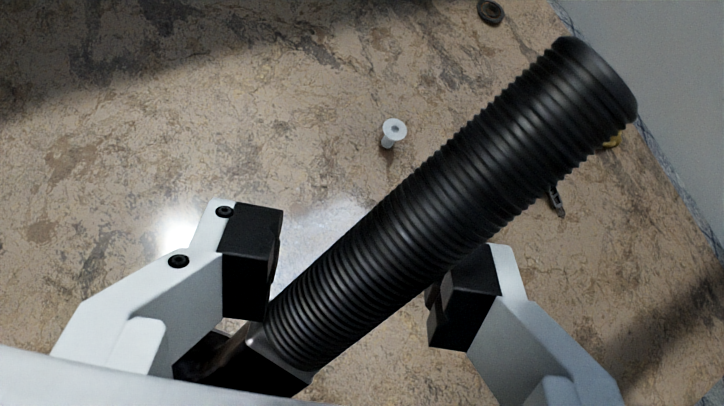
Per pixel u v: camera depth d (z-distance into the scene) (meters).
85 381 0.051
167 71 0.460
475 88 0.540
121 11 0.474
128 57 0.456
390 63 0.525
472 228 0.077
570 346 0.078
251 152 0.448
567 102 0.068
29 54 0.433
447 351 0.420
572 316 0.461
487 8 0.595
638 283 0.494
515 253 0.473
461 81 0.539
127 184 0.410
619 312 0.475
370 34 0.535
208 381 0.101
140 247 0.393
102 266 0.380
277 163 0.450
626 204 0.530
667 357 0.469
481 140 0.074
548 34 0.605
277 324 0.093
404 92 0.515
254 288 0.088
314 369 0.096
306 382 0.100
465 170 0.075
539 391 0.071
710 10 0.465
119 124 0.429
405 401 0.396
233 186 0.432
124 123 0.430
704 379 0.470
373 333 0.412
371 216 0.087
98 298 0.069
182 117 0.446
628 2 0.548
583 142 0.069
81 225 0.388
